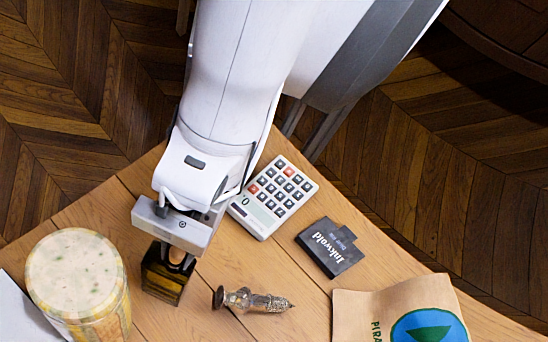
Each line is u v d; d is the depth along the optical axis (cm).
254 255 66.1
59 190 153.6
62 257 40.4
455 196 153.4
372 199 153.8
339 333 62.0
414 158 157.4
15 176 154.6
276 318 63.4
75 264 40.2
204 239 36.2
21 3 170.7
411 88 163.5
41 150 157.6
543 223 150.1
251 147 34.9
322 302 64.1
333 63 34.1
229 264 65.7
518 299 144.0
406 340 58.7
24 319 61.5
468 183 154.4
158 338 62.2
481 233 149.9
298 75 35.6
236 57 28.8
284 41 28.6
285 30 28.1
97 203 68.1
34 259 40.3
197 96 32.2
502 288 145.0
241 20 27.7
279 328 63.0
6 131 159.1
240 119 32.1
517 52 145.3
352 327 62.6
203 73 30.7
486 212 151.6
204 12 29.4
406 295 59.5
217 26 28.6
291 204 66.2
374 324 62.1
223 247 66.4
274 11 27.3
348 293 63.8
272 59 29.0
